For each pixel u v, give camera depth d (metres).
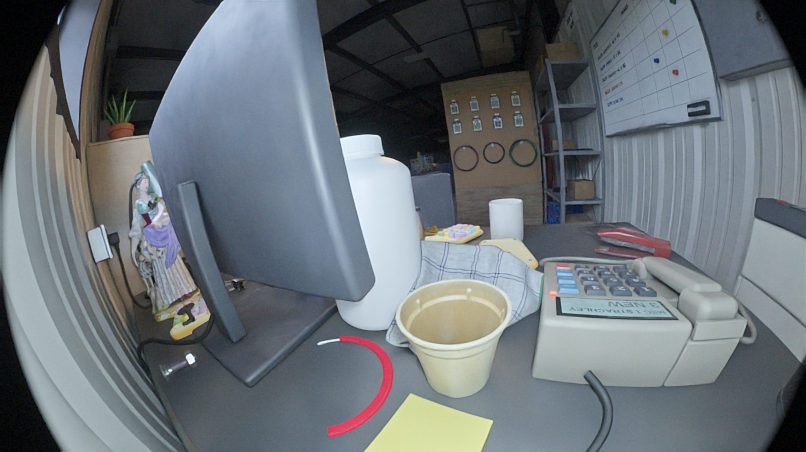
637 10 0.503
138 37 1.083
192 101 0.157
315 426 0.150
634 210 1.128
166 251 0.340
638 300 0.147
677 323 0.097
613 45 0.870
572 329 0.143
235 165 0.162
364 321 0.272
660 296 0.143
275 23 0.099
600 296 0.176
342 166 0.153
